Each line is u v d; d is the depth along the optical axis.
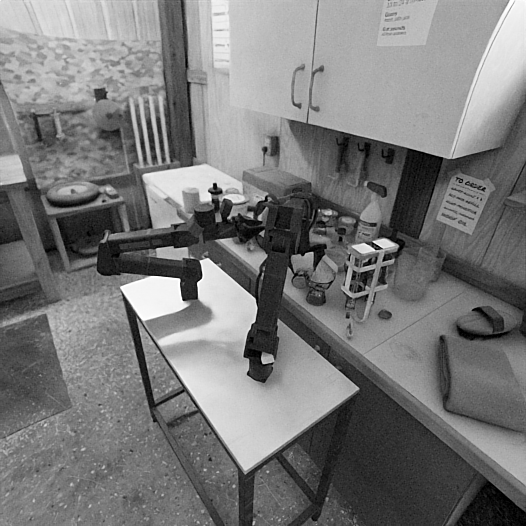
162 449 1.558
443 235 1.290
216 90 2.299
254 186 1.765
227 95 2.208
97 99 2.683
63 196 2.535
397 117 0.970
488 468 0.700
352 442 1.127
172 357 0.969
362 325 1.047
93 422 1.662
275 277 0.858
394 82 0.945
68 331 2.187
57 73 2.468
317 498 1.225
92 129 2.767
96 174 2.942
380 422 0.982
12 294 2.245
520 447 0.731
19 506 1.372
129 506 1.352
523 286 1.107
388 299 1.159
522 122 0.992
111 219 3.253
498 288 1.158
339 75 1.089
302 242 1.119
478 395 0.765
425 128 0.913
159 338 1.031
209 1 2.045
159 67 2.834
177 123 3.012
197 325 1.081
